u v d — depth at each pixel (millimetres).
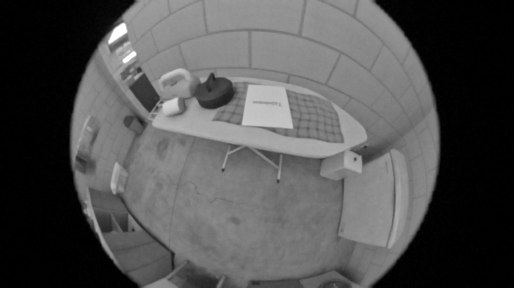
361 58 218
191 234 750
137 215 657
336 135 333
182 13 146
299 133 329
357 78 327
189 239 711
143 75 997
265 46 363
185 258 549
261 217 910
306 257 630
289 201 986
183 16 166
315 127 344
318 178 1093
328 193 1001
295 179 1096
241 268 587
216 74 551
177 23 194
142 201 800
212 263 587
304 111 377
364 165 723
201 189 1015
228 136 319
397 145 462
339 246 617
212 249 692
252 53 408
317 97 424
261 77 537
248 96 398
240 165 1161
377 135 596
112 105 559
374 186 506
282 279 474
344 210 804
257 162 1181
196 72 534
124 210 496
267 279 490
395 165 307
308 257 625
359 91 385
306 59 373
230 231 824
